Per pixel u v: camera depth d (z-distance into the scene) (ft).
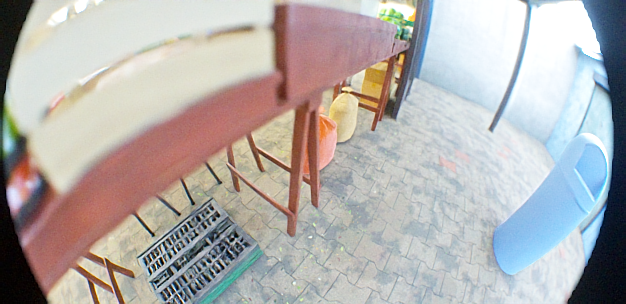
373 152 4.913
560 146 3.510
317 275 2.429
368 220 3.265
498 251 1.959
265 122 1.157
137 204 0.562
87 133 0.312
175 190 3.546
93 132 0.336
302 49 1.159
